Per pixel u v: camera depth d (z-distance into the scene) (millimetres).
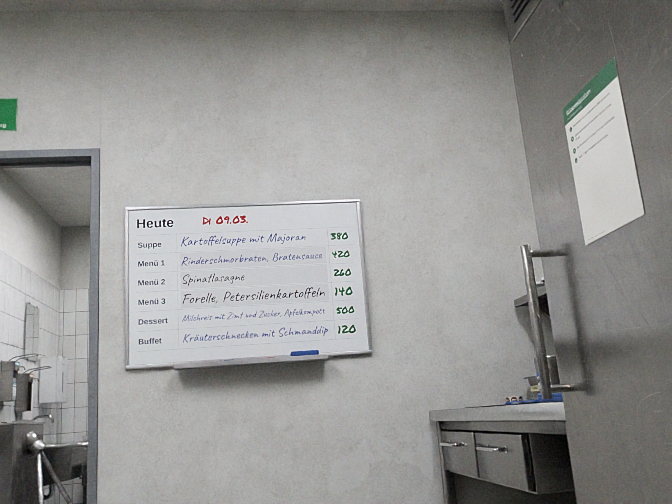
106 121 2875
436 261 2888
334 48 3085
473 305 2858
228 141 2915
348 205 2890
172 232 2774
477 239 2934
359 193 2924
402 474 2654
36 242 5308
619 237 1215
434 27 3173
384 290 2830
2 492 3832
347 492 2613
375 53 3103
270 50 3046
